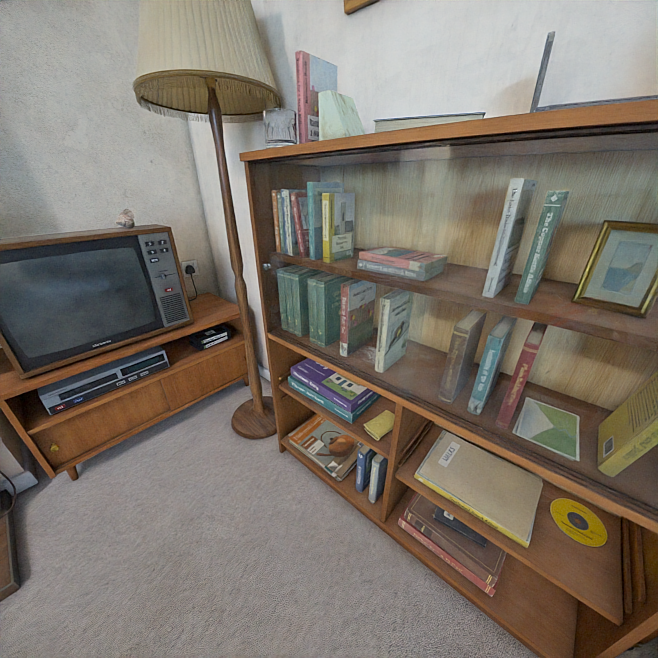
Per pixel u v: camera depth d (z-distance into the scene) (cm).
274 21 87.8
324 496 108.4
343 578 84.8
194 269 161.4
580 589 56.1
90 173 118.3
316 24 79.3
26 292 85.9
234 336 157.0
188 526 98.1
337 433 121.5
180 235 153.2
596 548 62.7
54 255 89.0
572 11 47.8
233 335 158.1
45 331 92.1
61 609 76.9
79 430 108.0
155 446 129.3
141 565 87.2
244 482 113.5
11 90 95.3
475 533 79.3
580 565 59.9
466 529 80.4
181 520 99.9
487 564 73.5
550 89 48.4
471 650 70.4
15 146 100.2
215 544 93.1
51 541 92.6
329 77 70.8
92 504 104.5
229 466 120.1
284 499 107.3
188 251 159.0
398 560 89.0
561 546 63.4
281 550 91.7
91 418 110.0
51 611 76.4
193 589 82.0
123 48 113.4
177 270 118.5
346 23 73.9
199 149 140.6
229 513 102.4
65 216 116.5
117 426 118.4
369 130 80.2
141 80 69.8
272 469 119.0
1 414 114.1
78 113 109.8
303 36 83.2
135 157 128.1
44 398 97.3
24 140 101.4
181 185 146.1
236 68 70.5
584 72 49.6
